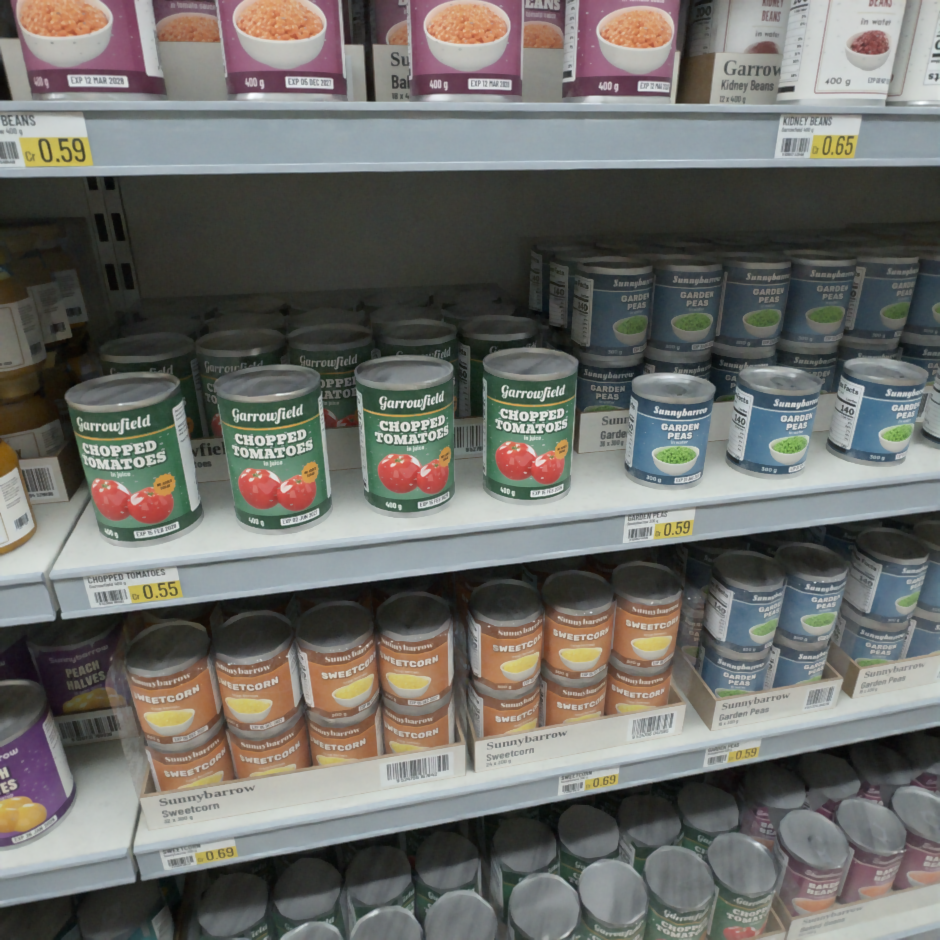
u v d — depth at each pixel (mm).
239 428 507
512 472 573
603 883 777
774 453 615
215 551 521
